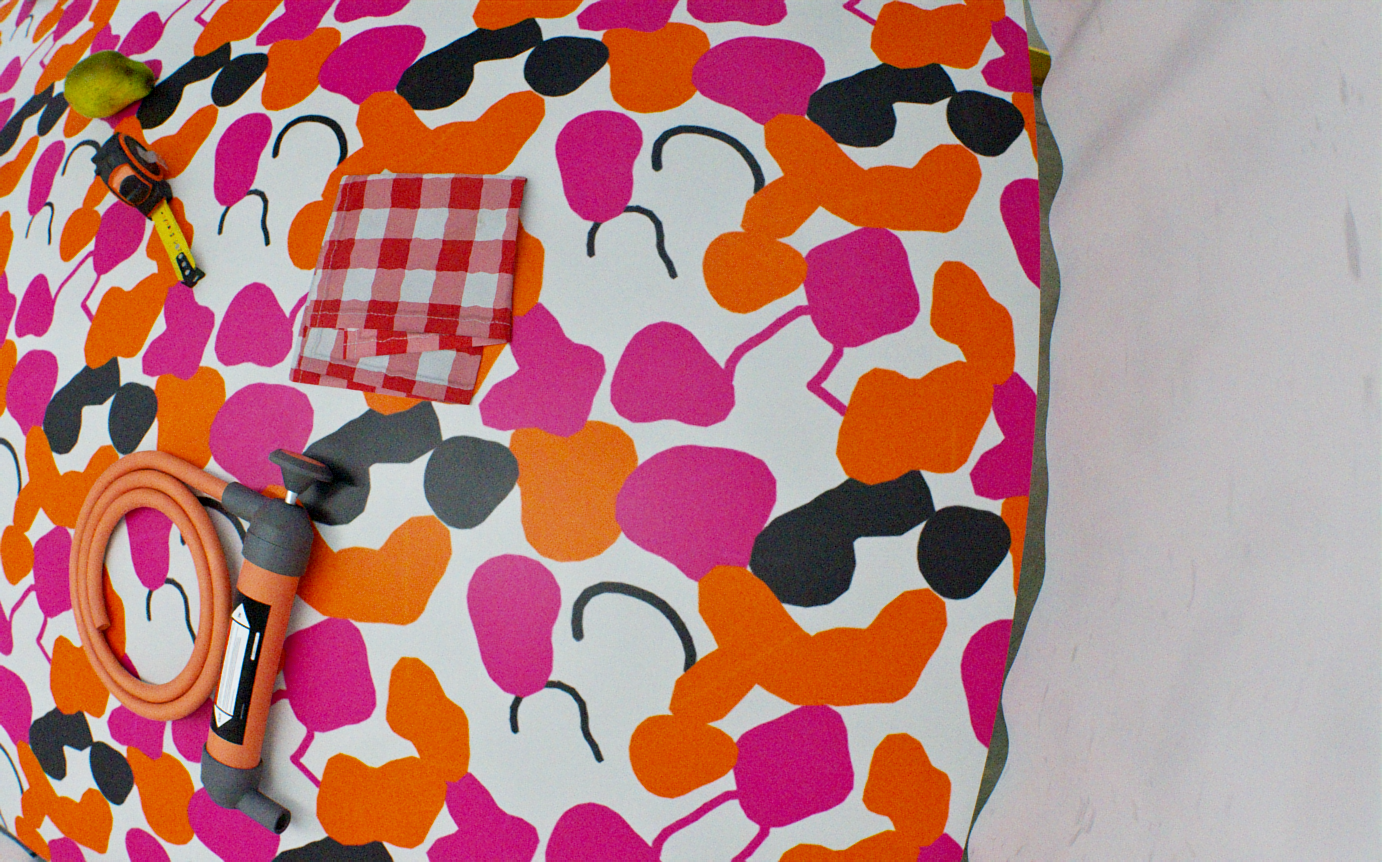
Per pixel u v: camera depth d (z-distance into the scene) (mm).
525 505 415
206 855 385
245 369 430
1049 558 399
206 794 392
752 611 405
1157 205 303
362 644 406
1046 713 332
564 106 448
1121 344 330
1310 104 176
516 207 427
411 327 426
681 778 393
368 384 424
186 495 399
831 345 424
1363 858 105
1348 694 141
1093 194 366
